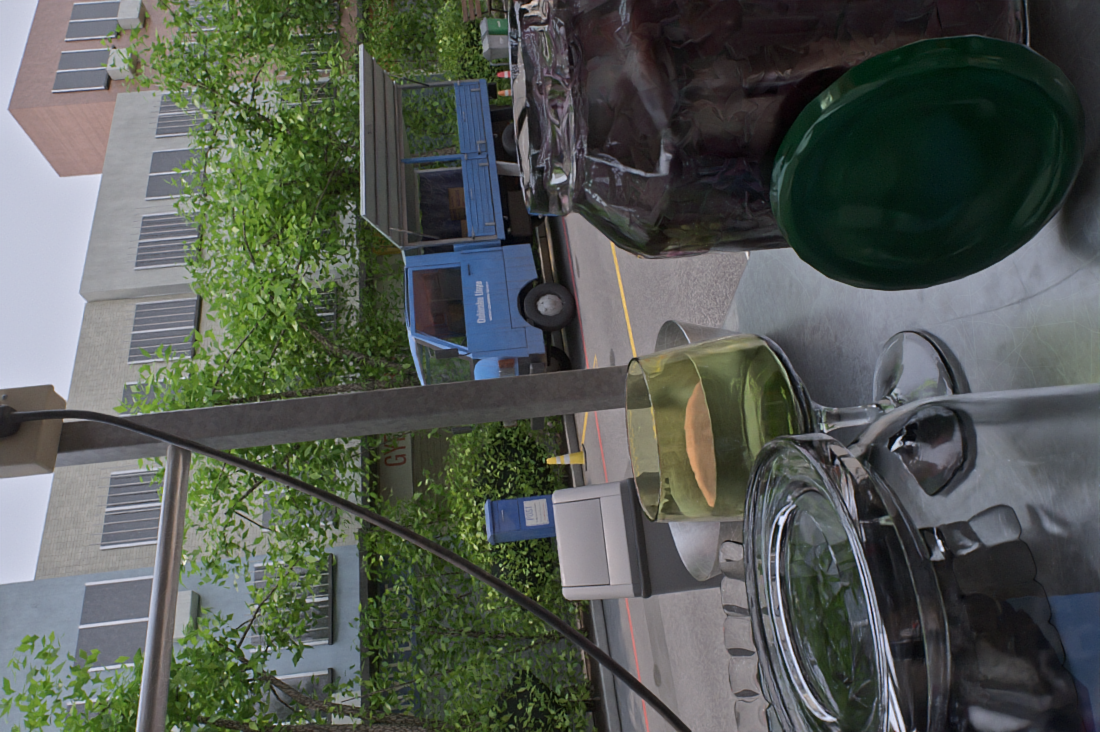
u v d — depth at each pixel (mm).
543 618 646
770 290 606
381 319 12483
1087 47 274
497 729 9036
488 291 8740
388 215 8899
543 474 10567
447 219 11179
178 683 8444
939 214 295
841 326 491
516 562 9954
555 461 9337
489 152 9692
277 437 789
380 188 8946
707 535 683
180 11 15920
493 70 14251
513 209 9396
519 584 9865
